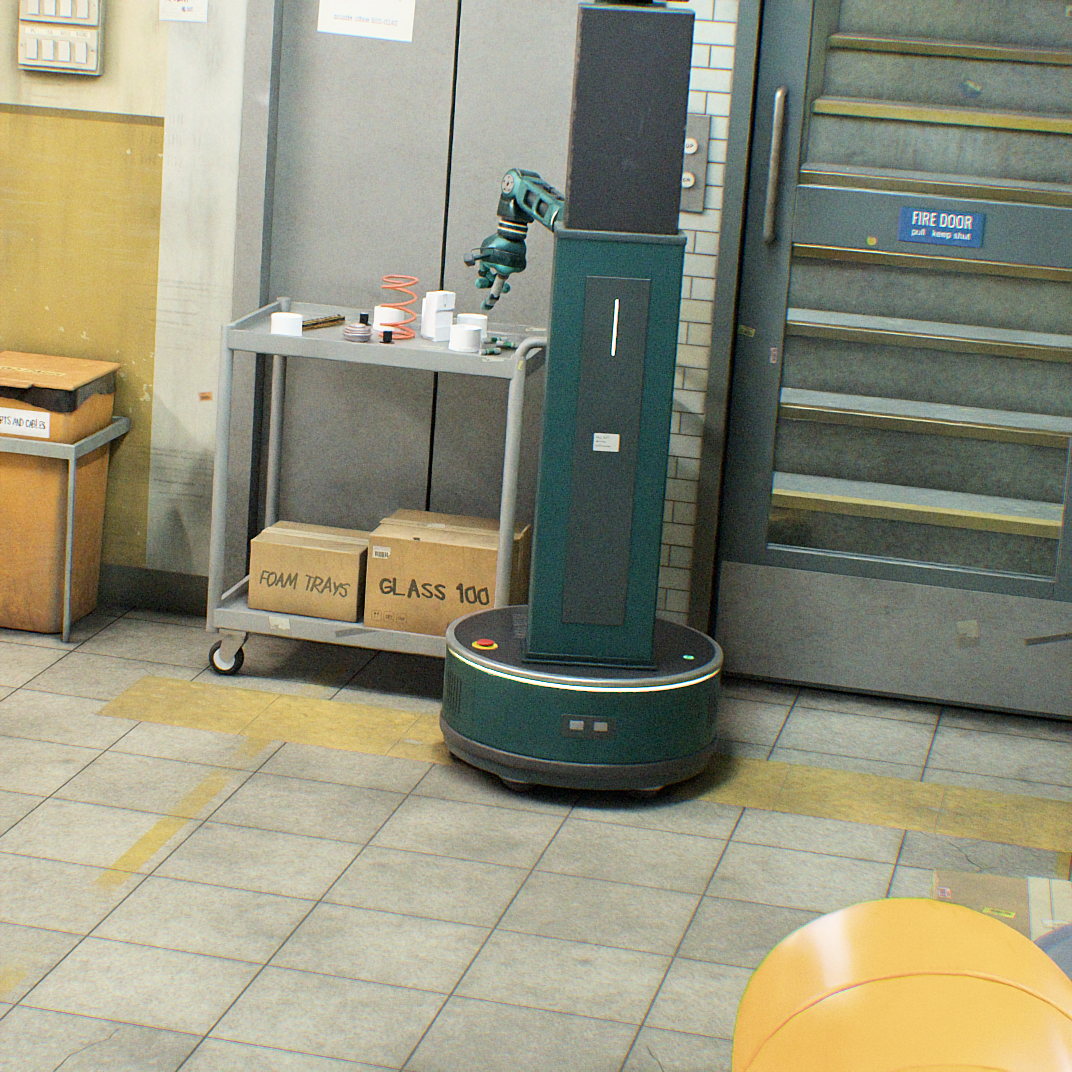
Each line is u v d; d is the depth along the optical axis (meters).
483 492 6.448
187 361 6.518
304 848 5.169
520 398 5.863
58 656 6.237
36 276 6.577
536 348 5.989
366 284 6.432
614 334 5.358
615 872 5.140
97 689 6.022
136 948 4.674
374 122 6.359
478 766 5.540
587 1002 4.564
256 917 4.835
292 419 6.535
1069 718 6.168
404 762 5.671
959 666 6.209
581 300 5.349
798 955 0.726
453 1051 4.354
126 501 6.619
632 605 5.464
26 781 5.435
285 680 6.160
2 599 6.405
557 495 5.424
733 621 6.323
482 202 6.328
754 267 6.171
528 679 5.429
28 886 4.913
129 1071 4.220
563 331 5.361
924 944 0.711
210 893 4.929
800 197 6.118
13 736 5.690
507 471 5.894
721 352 6.182
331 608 6.161
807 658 6.294
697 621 6.304
